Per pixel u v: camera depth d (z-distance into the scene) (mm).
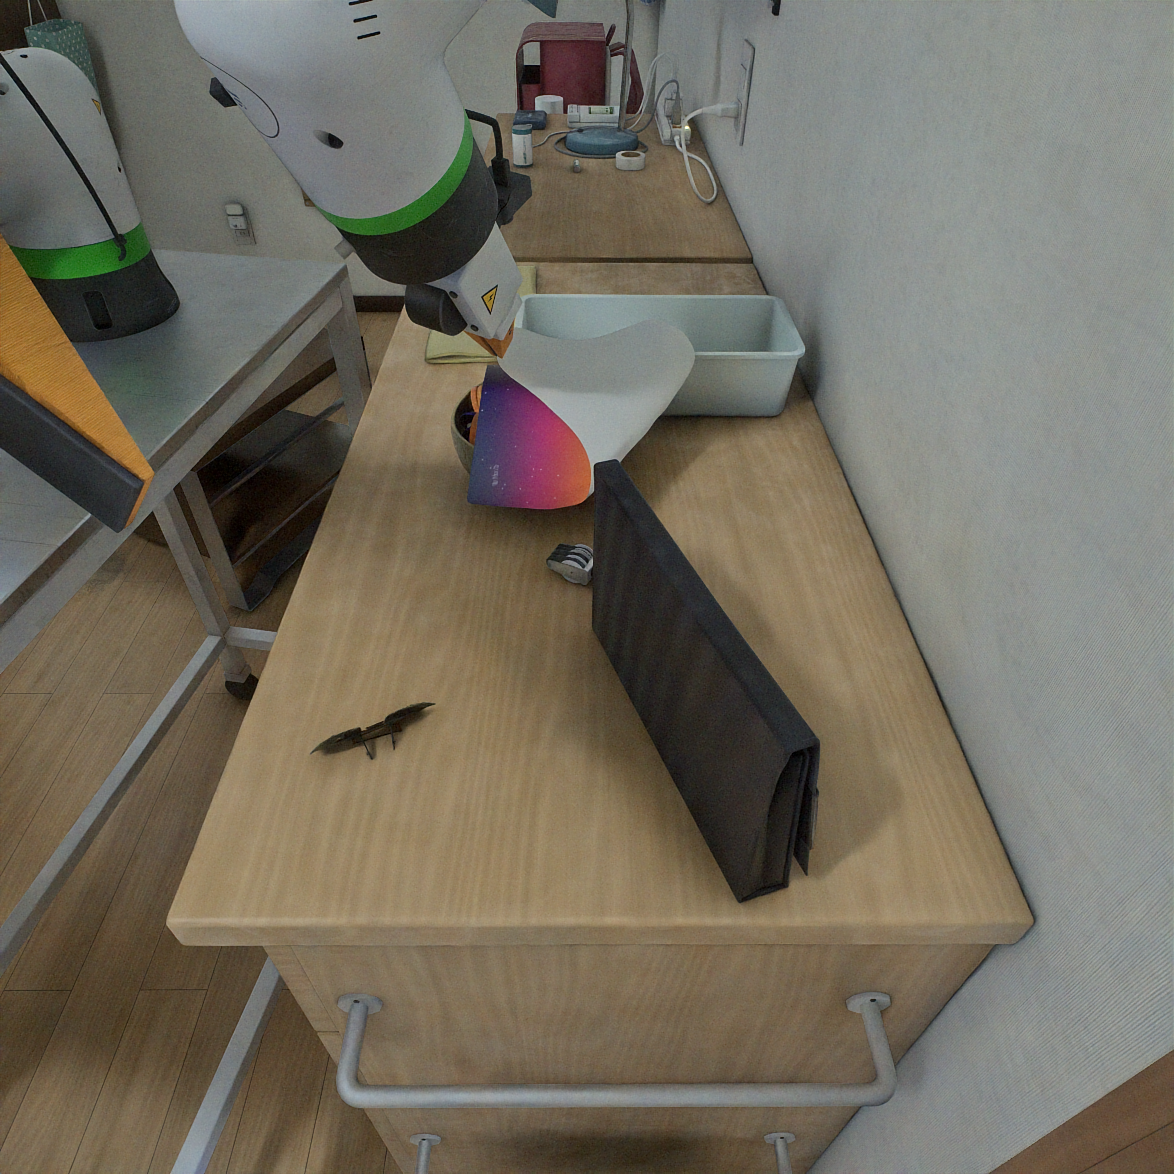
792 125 952
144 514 712
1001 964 480
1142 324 362
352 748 519
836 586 638
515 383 656
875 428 685
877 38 682
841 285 774
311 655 579
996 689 487
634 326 783
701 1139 779
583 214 1291
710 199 1329
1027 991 453
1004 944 477
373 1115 732
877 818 484
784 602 624
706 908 442
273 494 1987
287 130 388
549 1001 538
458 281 527
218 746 1624
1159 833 350
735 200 1295
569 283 1083
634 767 510
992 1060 491
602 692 555
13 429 144
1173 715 342
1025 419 456
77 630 1862
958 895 449
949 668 548
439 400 849
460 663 574
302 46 350
